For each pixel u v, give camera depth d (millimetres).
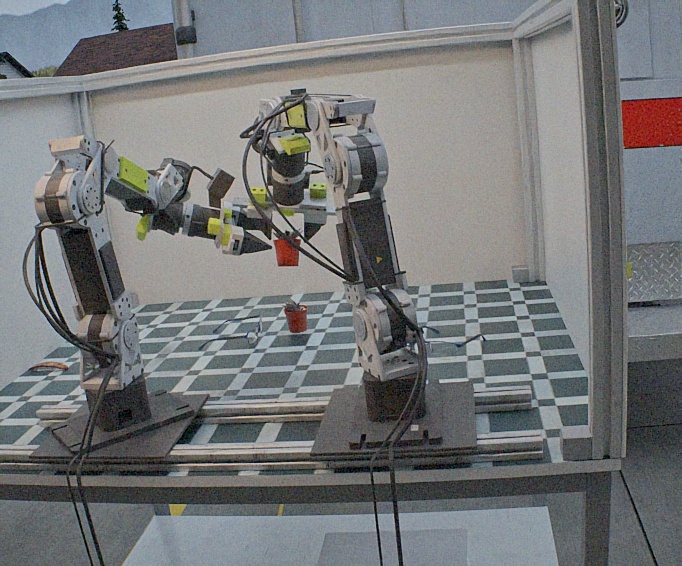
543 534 1898
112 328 1131
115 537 2497
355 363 1463
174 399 1254
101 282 1123
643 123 2480
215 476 1080
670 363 3421
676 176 2513
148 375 1513
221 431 1225
